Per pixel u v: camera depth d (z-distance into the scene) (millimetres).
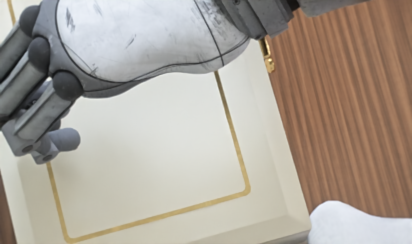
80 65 520
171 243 614
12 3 648
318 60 764
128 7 534
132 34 527
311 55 765
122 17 531
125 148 626
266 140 622
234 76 630
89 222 619
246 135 623
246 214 614
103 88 525
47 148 572
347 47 765
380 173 745
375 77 759
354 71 761
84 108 632
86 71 520
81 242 617
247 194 616
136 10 534
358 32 766
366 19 768
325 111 756
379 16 767
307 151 752
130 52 525
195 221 615
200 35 534
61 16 531
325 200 744
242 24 541
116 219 618
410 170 744
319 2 538
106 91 527
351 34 766
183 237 614
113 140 627
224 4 535
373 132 751
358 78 760
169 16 534
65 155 628
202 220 615
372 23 767
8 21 647
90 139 628
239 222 613
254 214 614
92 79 521
